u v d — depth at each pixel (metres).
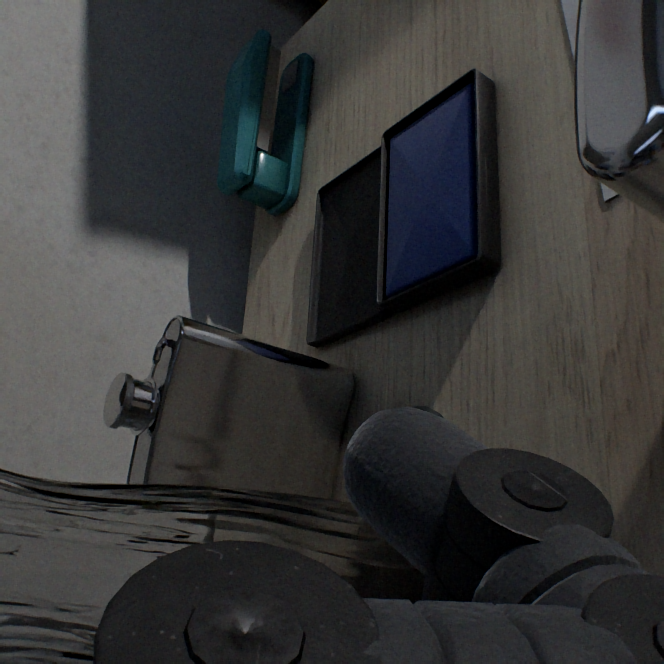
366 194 0.441
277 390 0.373
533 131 0.345
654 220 0.280
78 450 0.458
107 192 0.519
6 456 0.431
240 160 0.494
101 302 0.494
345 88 0.504
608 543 0.102
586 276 0.298
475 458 0.117
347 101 0.497
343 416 0.398
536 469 0.117
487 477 0.113
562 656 0.062
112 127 0.535
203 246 0.557
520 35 0.371
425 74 0.431
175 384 0.342
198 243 0.555
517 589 0.097
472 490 0.109
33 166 0.489
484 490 0.109
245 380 0.363
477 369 0.333
